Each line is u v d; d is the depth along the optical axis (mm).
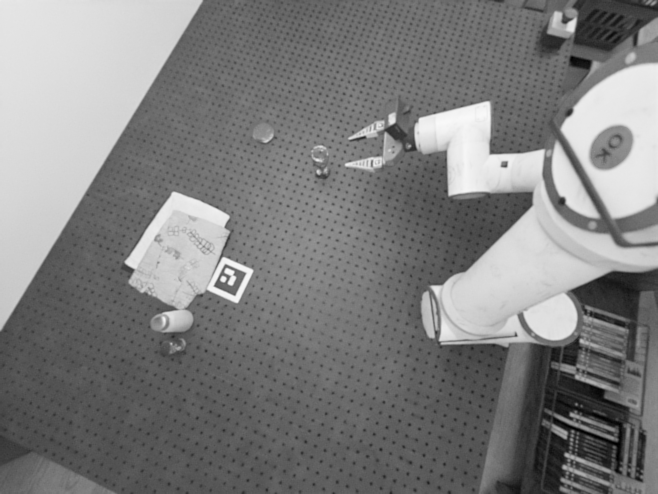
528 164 478
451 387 668
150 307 737
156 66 907
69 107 713
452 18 938
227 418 668
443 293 485
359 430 653
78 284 758
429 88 874
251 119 867
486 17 935
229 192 810
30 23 593
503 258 319
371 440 647
